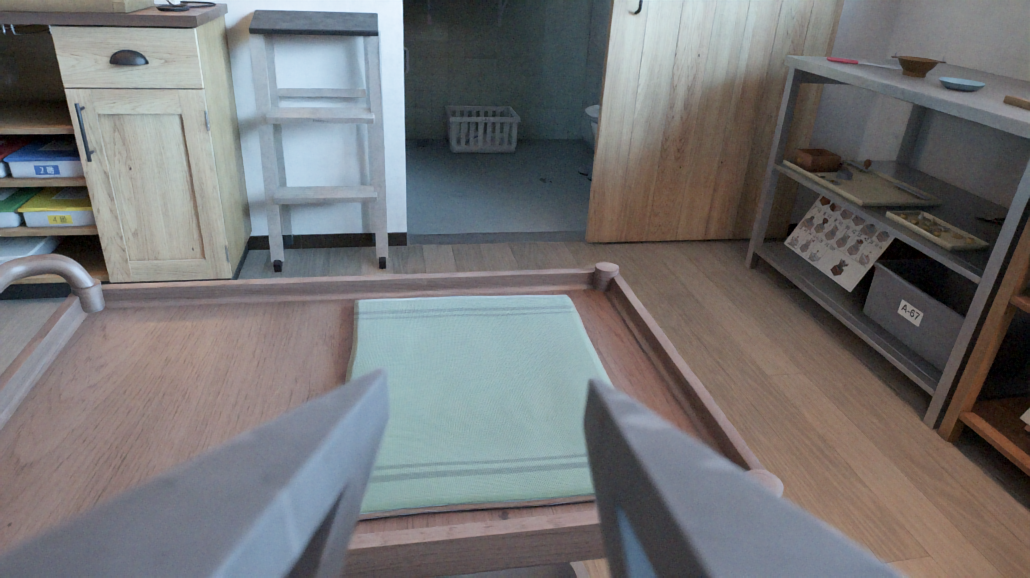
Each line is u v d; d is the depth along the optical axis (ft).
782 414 5.937
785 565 0.186
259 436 0.248
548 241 9.256
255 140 7.935
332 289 2.596
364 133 8.128
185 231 6.895
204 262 7.056
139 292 2.462
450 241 9.089
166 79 6.184
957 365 5.539
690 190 9.092
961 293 6.861
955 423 5.586
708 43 8.206
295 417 0.267
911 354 6.337
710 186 9.119
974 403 5.648
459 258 8.605
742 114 8.718
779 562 0.187
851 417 5.942
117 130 6.332
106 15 5.823
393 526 1.592
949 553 4.571
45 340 2.125
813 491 5.073
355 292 2.618
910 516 4.876
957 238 6.014
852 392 6.297
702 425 1.983
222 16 7.153
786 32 8.315
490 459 1.783
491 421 1.935
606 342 2.404
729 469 0.240
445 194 10.815
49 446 1.773
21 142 6.871
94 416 1.895
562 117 14.187
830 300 7.297
